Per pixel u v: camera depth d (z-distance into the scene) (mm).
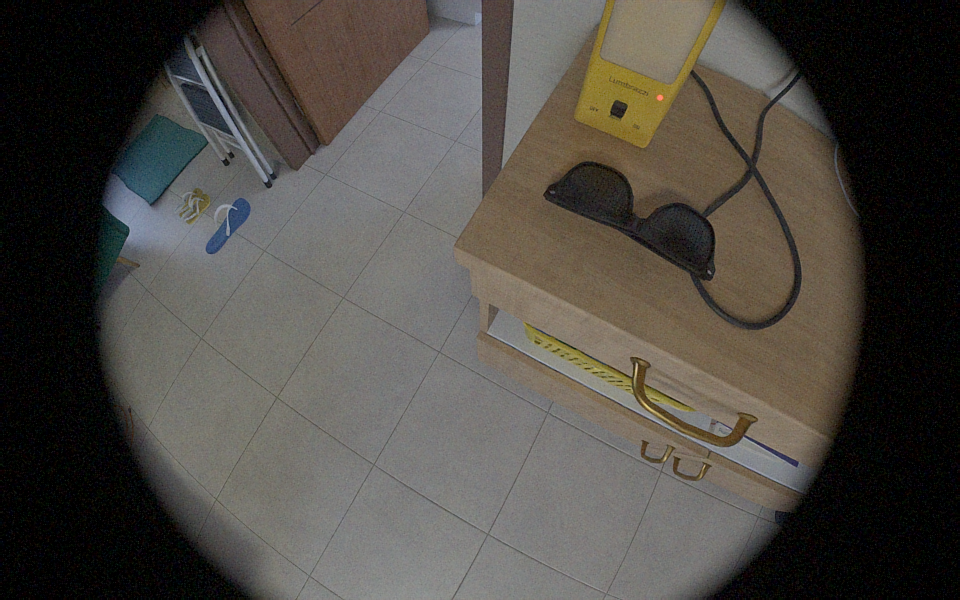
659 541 907
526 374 795
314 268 1223
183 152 1438
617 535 919
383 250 1244
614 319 246
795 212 277
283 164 1393
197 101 1061
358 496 966
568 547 912
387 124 1455
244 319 1159
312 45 1090
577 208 251
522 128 592
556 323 363
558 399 900
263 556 896
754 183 287
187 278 1217
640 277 257
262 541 912
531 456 1003
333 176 1363
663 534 914
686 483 962
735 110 320
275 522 934
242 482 973
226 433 1024
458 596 869
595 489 966
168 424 1028
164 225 1305
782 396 223
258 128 1193
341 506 956
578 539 919
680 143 302
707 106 321
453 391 1071
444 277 1205
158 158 1436
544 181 288
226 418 1041
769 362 232
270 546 908
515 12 411
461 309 1163
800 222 274
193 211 1310
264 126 1130
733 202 280
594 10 362
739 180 288
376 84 1505
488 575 890
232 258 1243
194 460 990
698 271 239
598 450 1005
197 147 1439
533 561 901
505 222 274
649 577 871
